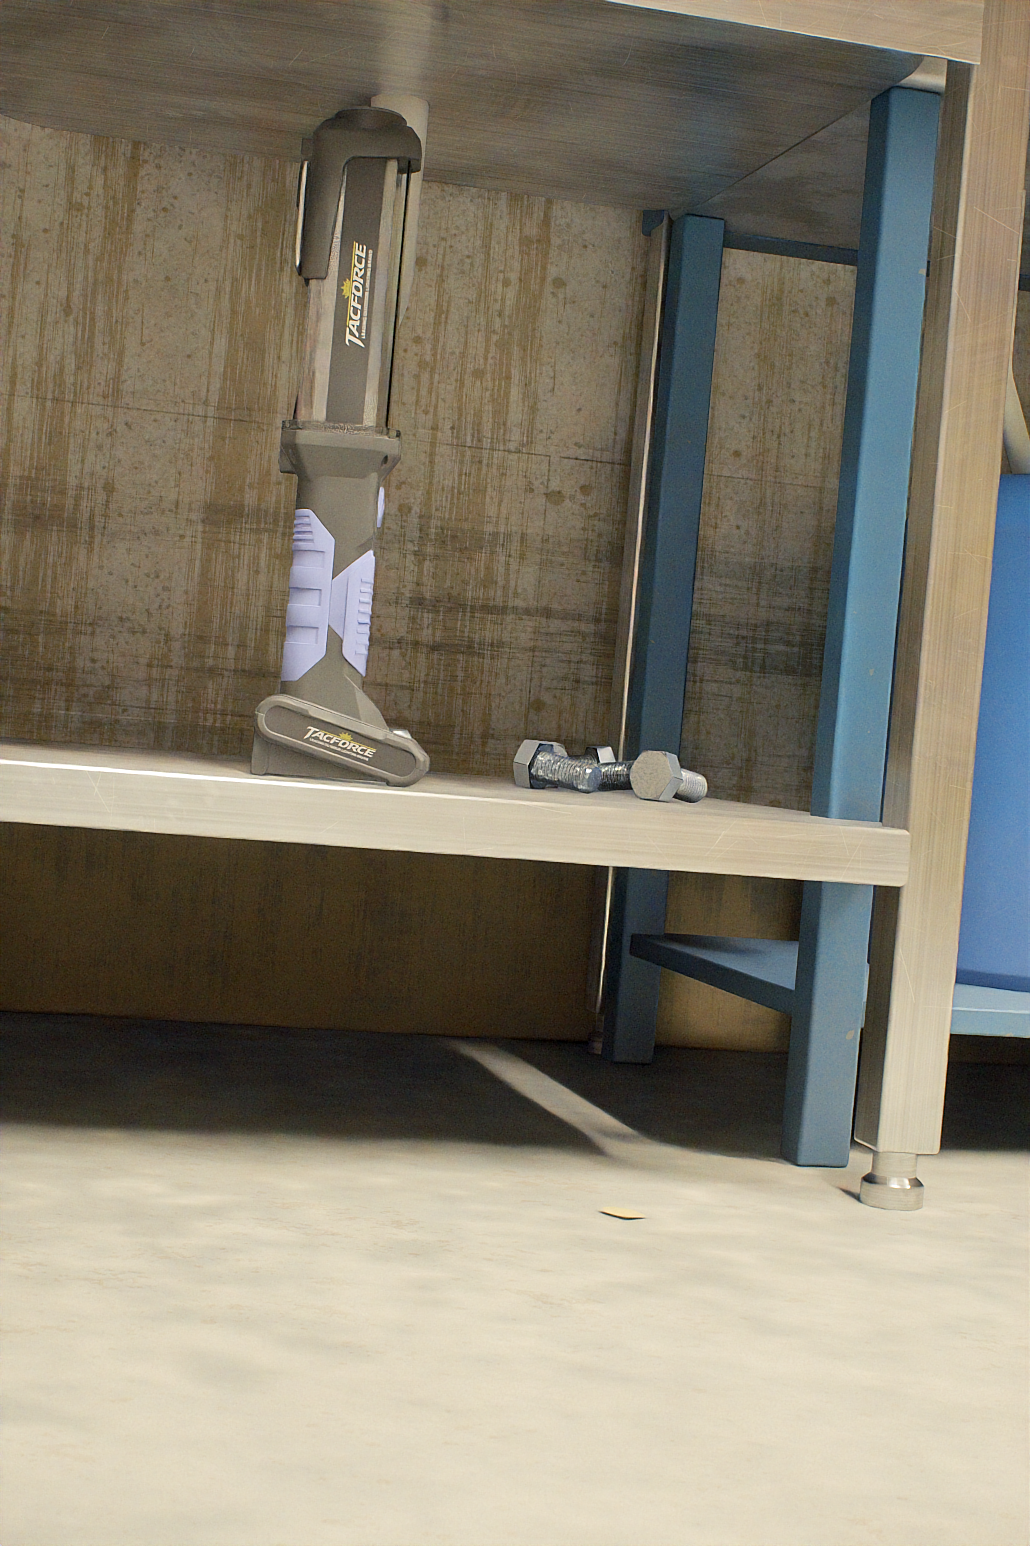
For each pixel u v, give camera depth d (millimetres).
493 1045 1766
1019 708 1508
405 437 1768
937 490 1228
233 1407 786
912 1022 1236
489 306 1780
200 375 1730
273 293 1740
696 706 1832
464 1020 1797
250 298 1736
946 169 1245
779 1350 925
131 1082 1446
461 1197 1178
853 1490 752
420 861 1784
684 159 1523
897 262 1340
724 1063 1775
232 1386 811
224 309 1732
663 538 1709
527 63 1335
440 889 1789
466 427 1779
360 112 1211
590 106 1414
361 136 1209
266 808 1149
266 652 1750
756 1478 757
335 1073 1557
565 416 1797
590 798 1330
